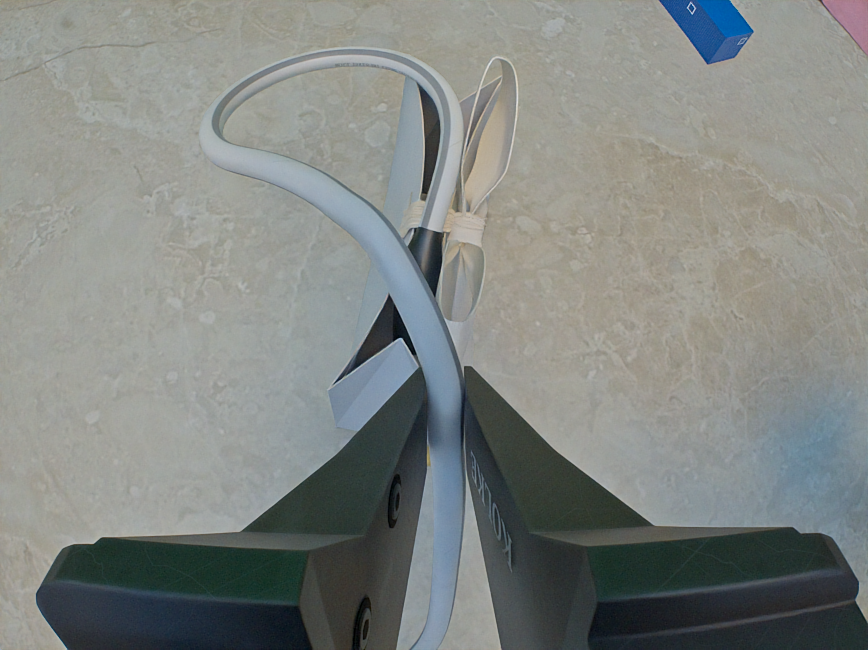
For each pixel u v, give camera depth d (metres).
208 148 0.157
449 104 0.186
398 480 0.089
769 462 0.294
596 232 0.320
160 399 0.284
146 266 0.300
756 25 0.374
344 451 0.091
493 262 0.312
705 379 0.303
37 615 0.251
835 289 0.323
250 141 0.322
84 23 0.340
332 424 0.286
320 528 0.073
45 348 0.286
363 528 0.073
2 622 0.248
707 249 0.323
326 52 0.205
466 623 0.267
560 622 0.059
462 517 0.138
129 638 0.050
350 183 0.319
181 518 0.270
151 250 0.303
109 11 0.343
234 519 0.272
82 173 0.312
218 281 0.301
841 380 0.309
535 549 0.068
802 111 0.356
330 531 0.072
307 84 0.333
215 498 0.274
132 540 0.051
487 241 0.315
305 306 0.300
